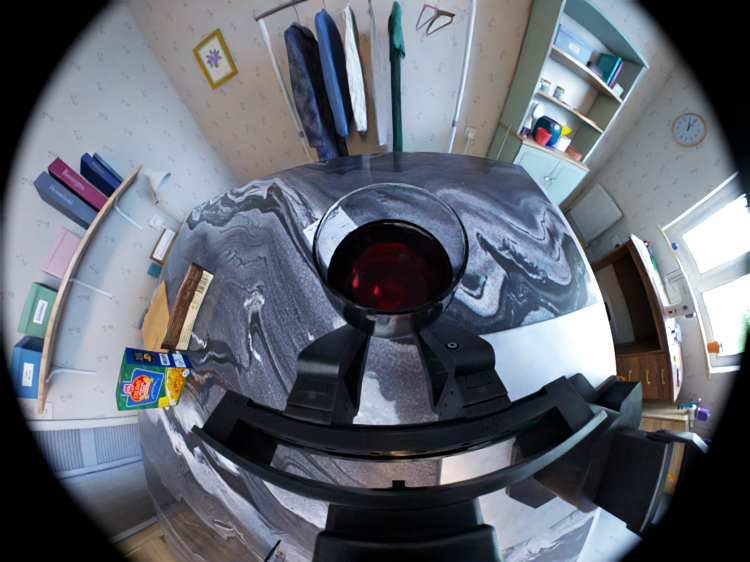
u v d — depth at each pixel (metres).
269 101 0.655
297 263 0.244
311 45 0.314
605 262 0.668
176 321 0.170
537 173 0.741
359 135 0.998
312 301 0.215
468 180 0.298
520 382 0.128
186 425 0.119
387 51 0.448
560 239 0.216
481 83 0.523
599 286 0.836
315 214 0.286
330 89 0.422
